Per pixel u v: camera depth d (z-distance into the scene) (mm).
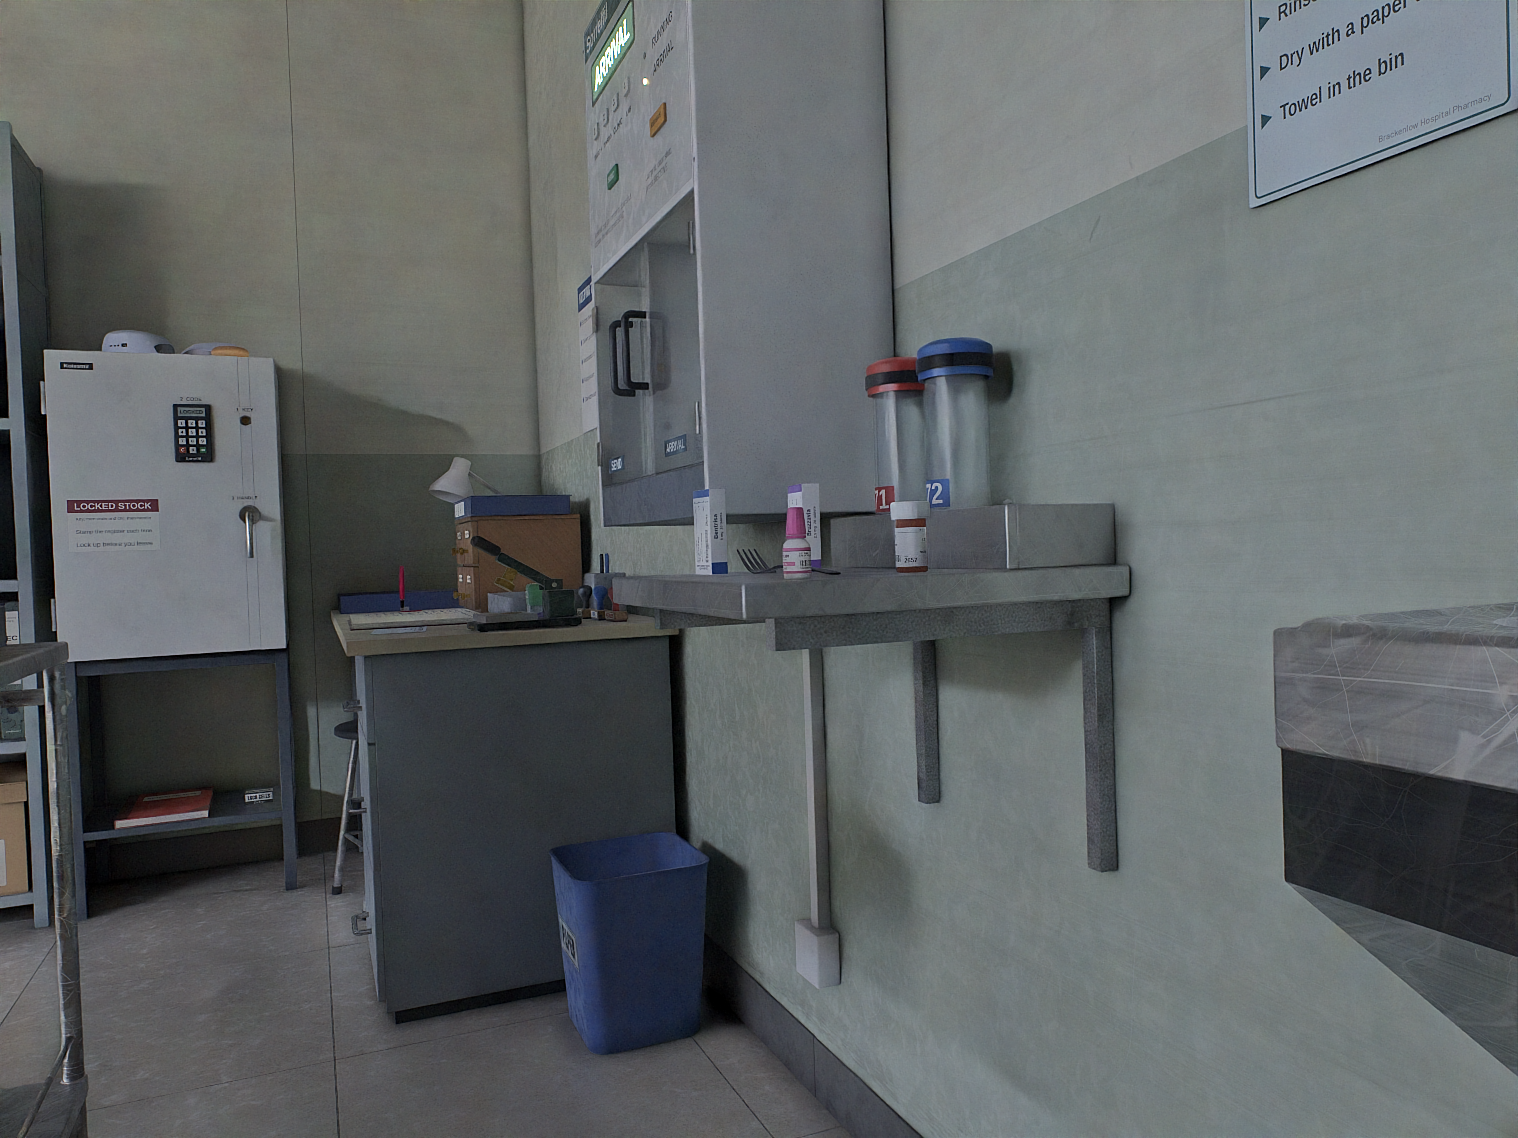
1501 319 693
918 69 1320
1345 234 793
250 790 3156
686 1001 1932
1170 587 969
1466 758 339
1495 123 692
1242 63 873
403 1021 2043
